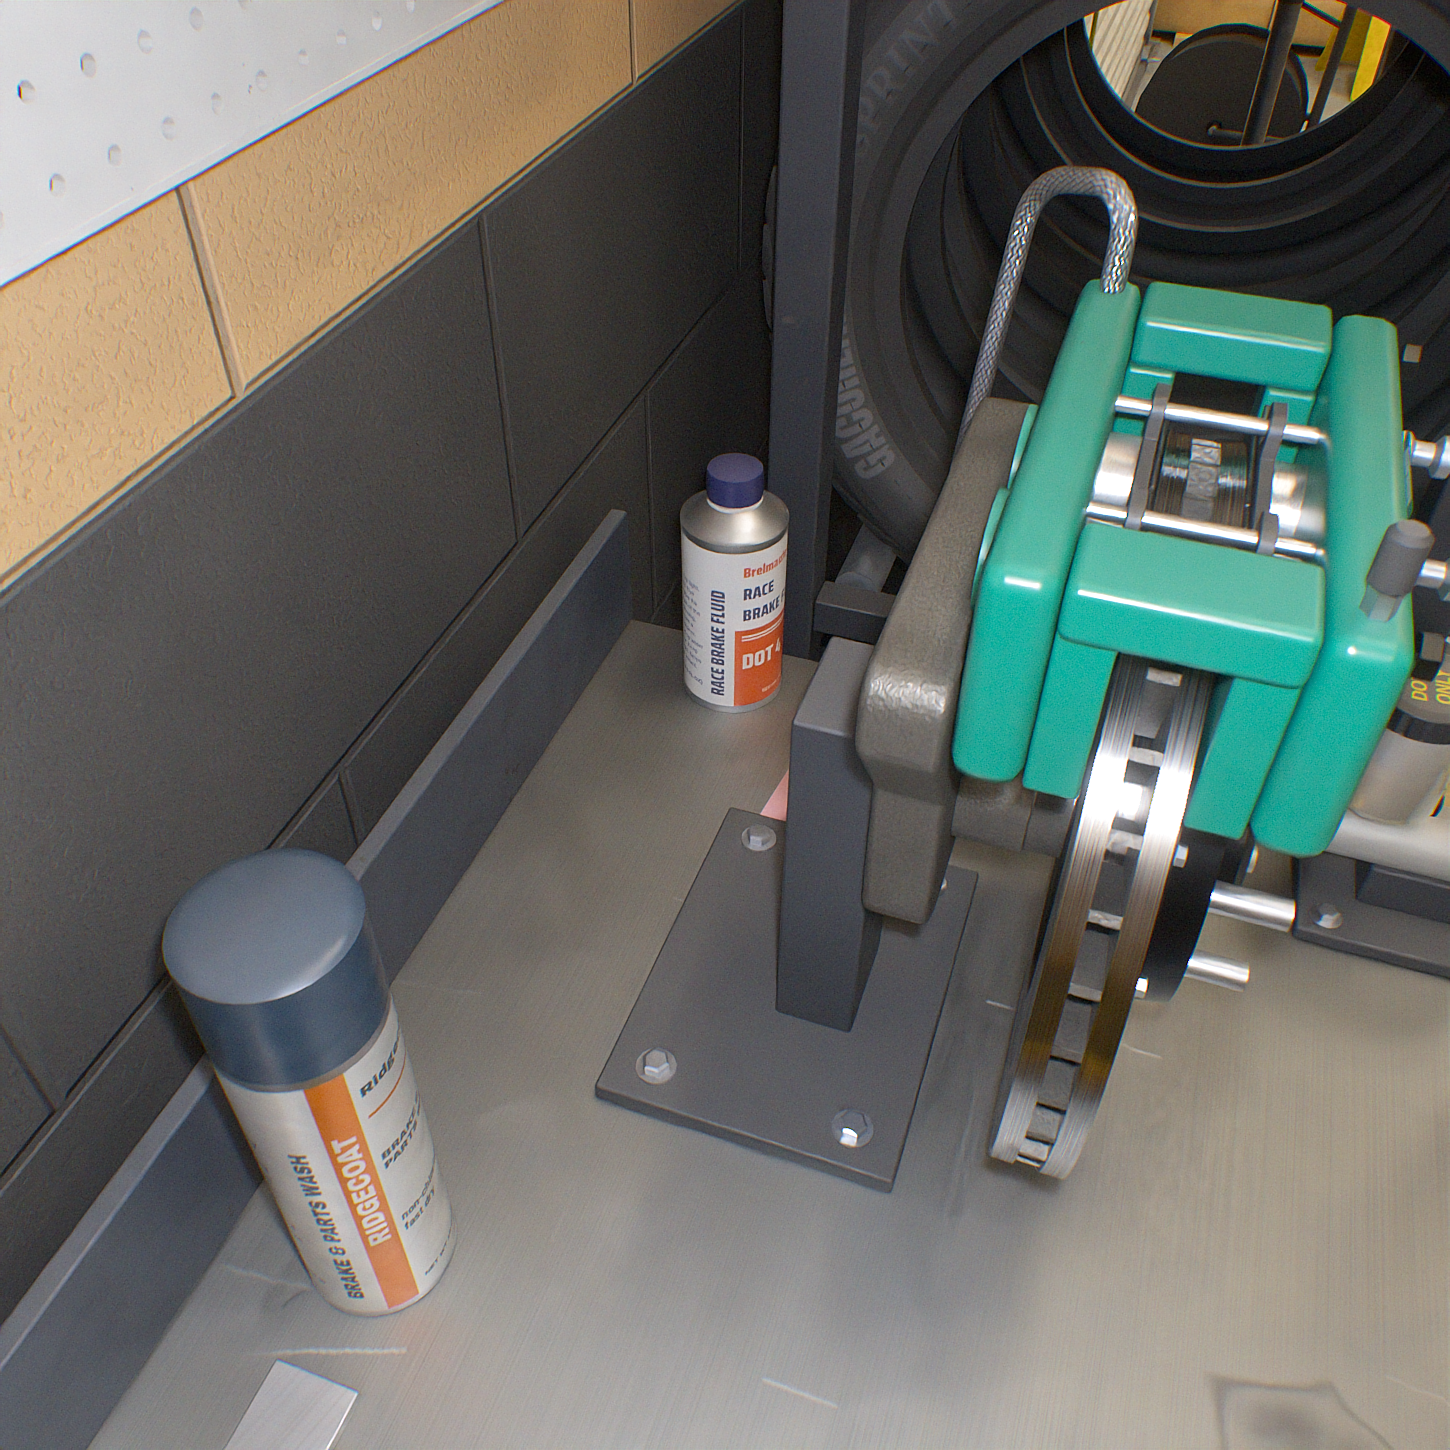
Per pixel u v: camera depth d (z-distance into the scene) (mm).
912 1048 653
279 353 531
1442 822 694
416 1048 666
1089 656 375
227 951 421
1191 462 460
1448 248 1167
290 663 590
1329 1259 587
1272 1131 633
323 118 523
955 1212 602
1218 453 476
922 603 439
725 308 1063
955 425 1164
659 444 988
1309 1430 534
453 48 600
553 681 810
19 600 432
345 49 487
